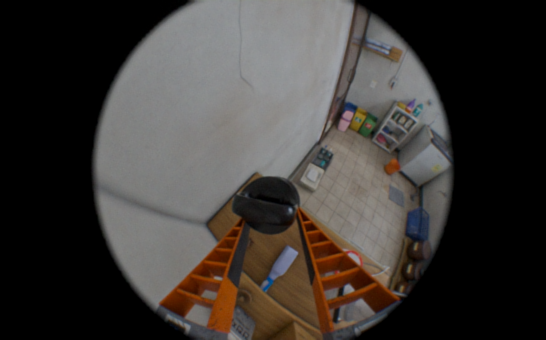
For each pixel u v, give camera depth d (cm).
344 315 16.9
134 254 11.0
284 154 97.3
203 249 36.3
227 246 8.9
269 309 16.7
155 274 12.3
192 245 32.6
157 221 25.1
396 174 150.2
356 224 121.5
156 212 27.4
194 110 25.3
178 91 19.1
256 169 72.6
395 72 95.1
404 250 83.5
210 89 25.3
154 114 17.3
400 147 162.7
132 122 13.7
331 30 42.3
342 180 154.9
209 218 58.0
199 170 37.6
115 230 9.8
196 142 31.2
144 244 15.2
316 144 192.1
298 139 105.0
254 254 48.7
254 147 58.0
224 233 54.2
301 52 40.5
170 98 18.5
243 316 14.6
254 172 72.7
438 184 82.9
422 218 91.7
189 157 31.6
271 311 16.4
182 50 14.0
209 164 40.2
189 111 24.3
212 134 34.5
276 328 13.8
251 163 64.1
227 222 57.3
